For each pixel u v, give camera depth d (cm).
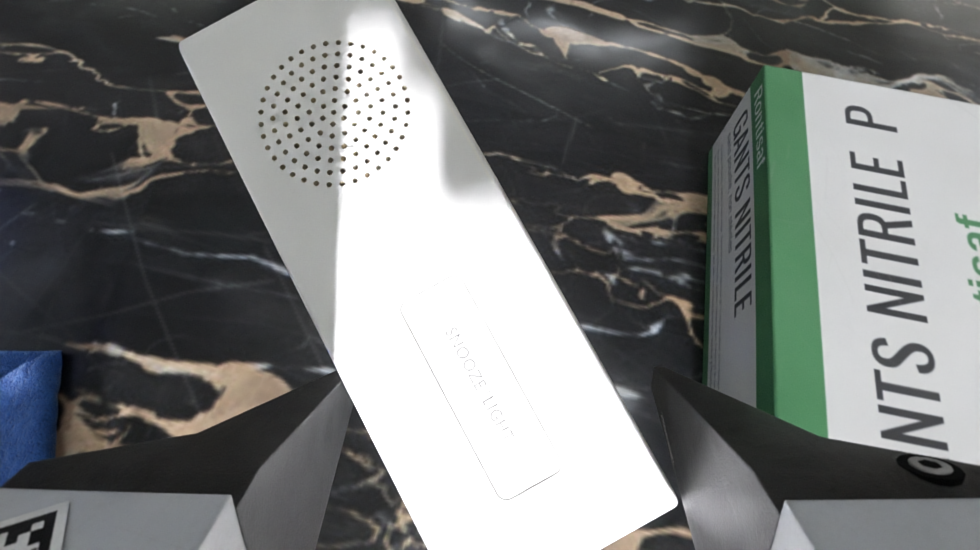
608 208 33.0
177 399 27.3
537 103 36.4
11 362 27.6
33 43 37.6
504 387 11.4
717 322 28.0
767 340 22.2
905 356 21.6
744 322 24.8
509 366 11.5
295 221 12.0
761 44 39.6
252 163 12.2
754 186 26.7
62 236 31.1
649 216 32.9
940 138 26.6
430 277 11.8
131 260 30.5
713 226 31.4
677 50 39.1
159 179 32.9
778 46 39.6
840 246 23.7
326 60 12.4
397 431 11.4
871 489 7.5
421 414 11.4
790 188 24.9
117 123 34.7
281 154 12.2
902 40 40.4
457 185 12.0
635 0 41.2
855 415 20.5
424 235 11.9
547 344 11.5
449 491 11.2
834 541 6.4
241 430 9.5
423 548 24.8
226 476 7.9
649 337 29.5
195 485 7.8
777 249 23.5
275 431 9.5
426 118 12.2
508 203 11.9
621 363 28.8
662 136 35.6
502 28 39.4
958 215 24.6
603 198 33.3
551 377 11.4
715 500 9.3
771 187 24.9
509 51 38.4
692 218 32.9
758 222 25.4
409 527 25.1
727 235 29.1
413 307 11.7
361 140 12.2
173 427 26.7
